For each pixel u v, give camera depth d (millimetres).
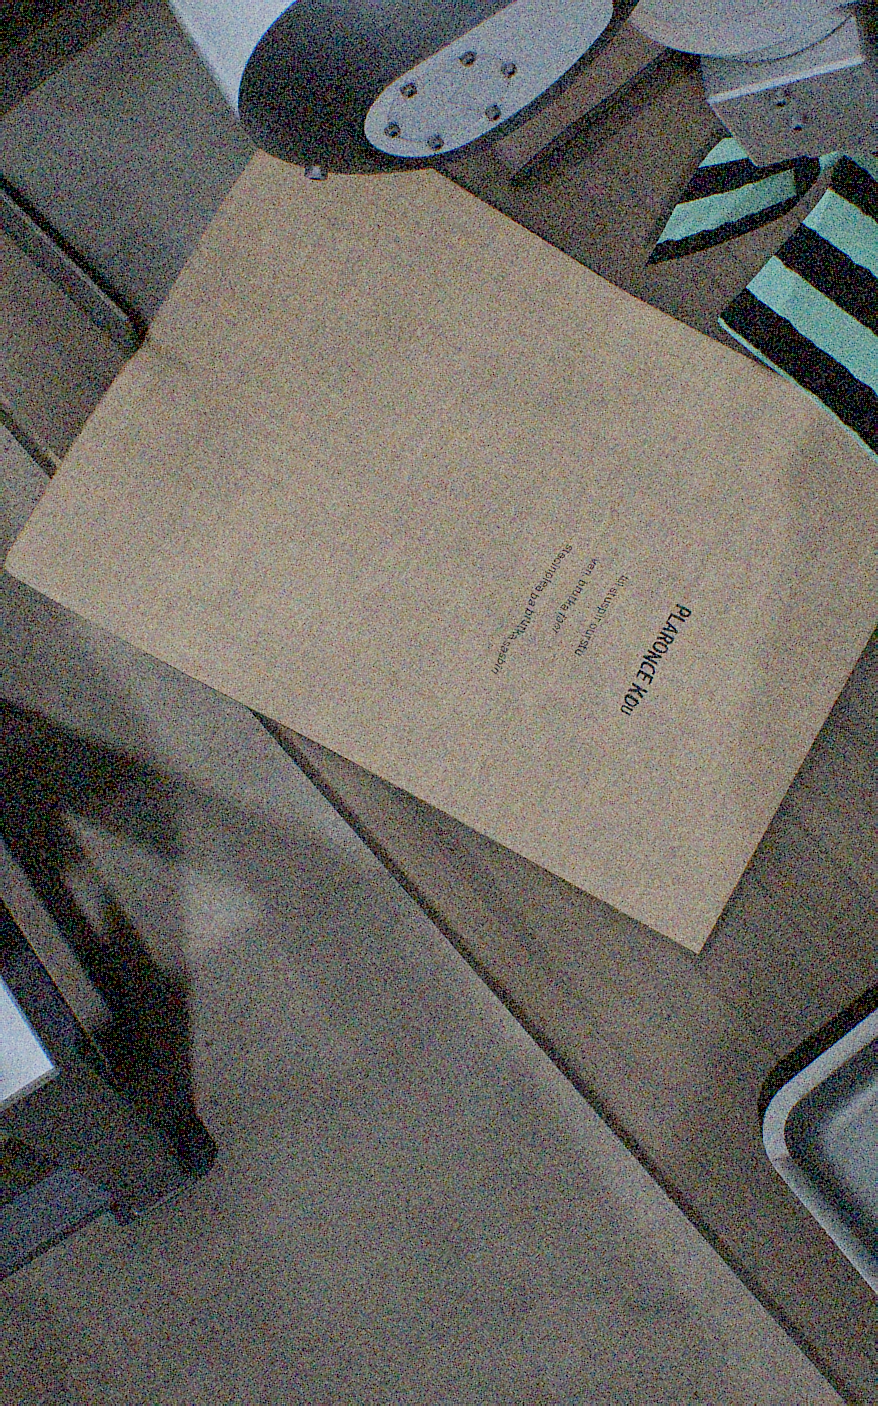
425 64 708
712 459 1105
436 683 1084
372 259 1091
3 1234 1627
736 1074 1057
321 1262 1829
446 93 723
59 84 1135
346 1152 1844
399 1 695
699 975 1065
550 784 1077
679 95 1143
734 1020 1062
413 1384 1812
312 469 1097
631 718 1082
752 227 1000
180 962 1870
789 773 1078
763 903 1072
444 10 697
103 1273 1826
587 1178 1842
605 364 1113
